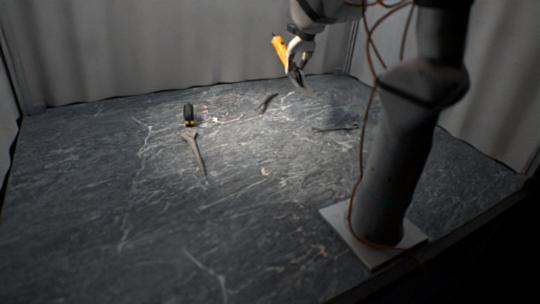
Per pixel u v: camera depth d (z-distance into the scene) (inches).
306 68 68.20
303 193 35.80
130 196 32.58
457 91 23.69
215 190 34.81
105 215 29.94
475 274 68.65
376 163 26.93
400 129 23.84
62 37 43.64
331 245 29.76
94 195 32.05
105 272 24.74
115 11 45.28
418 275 56.64
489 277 68.13
